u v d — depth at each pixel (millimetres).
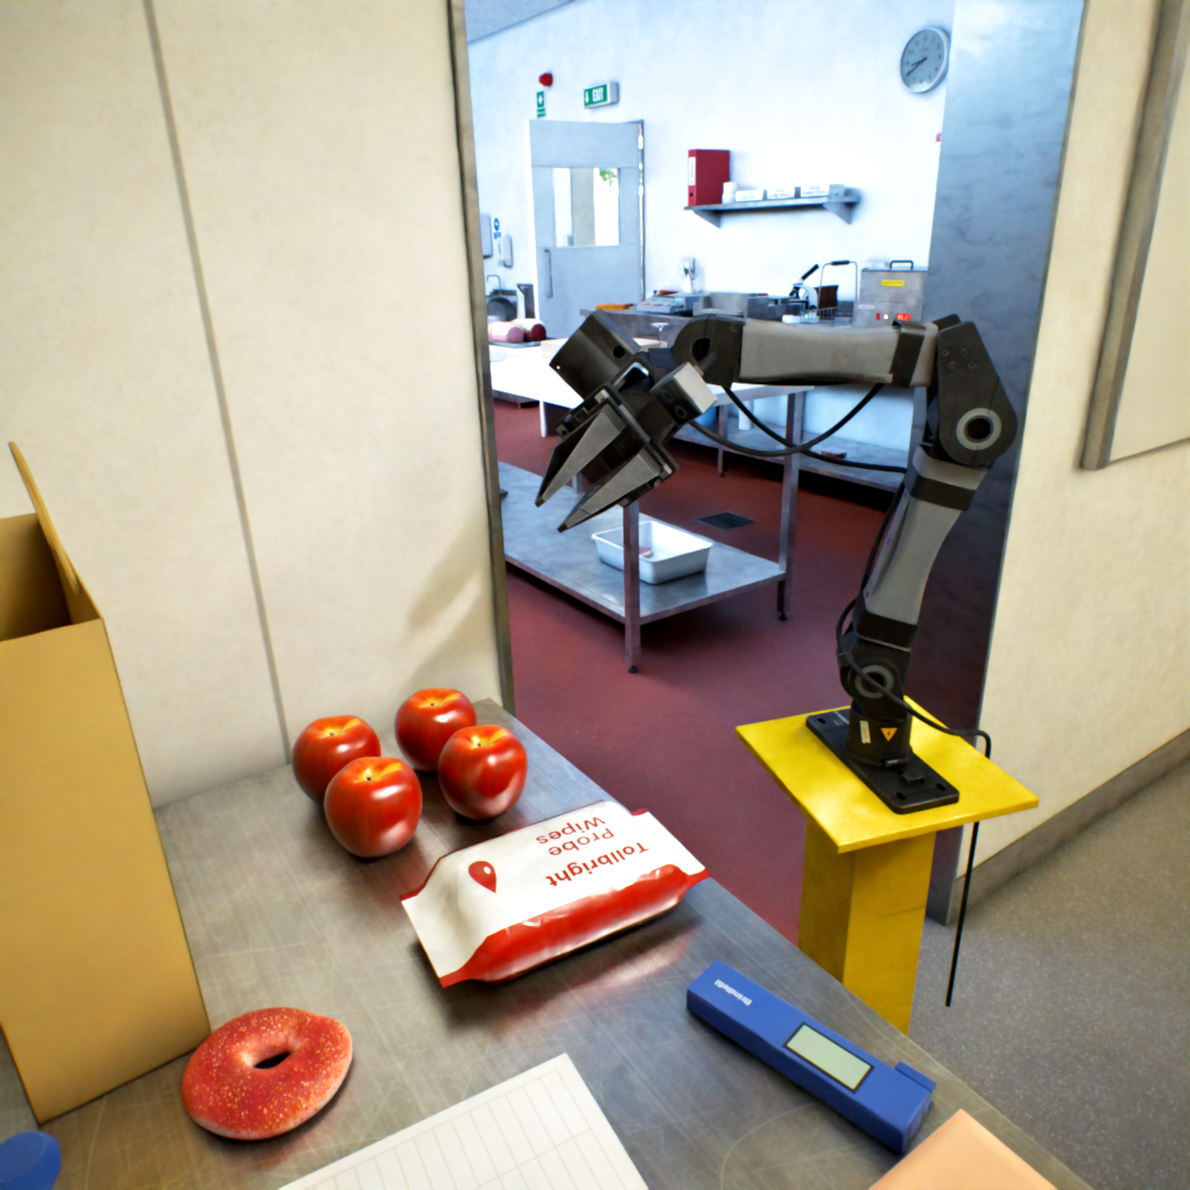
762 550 4096
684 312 5258
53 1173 410
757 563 3368
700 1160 493
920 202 4579
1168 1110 1474
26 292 672
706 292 6044
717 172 5548
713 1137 505
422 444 890
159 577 787
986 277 1461
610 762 2496
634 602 2898
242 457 796
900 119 4562
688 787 2372
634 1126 513
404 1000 603
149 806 508
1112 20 1305
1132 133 1417
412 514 907
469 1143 497
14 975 491
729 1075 542
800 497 4877
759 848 2130
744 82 5345
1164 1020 1639
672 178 6055
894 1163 488
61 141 657
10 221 654
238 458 794
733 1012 560
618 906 629
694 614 3439
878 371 790
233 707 860
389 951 645
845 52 4733
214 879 725
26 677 452
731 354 809
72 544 740
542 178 5894
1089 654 1891
